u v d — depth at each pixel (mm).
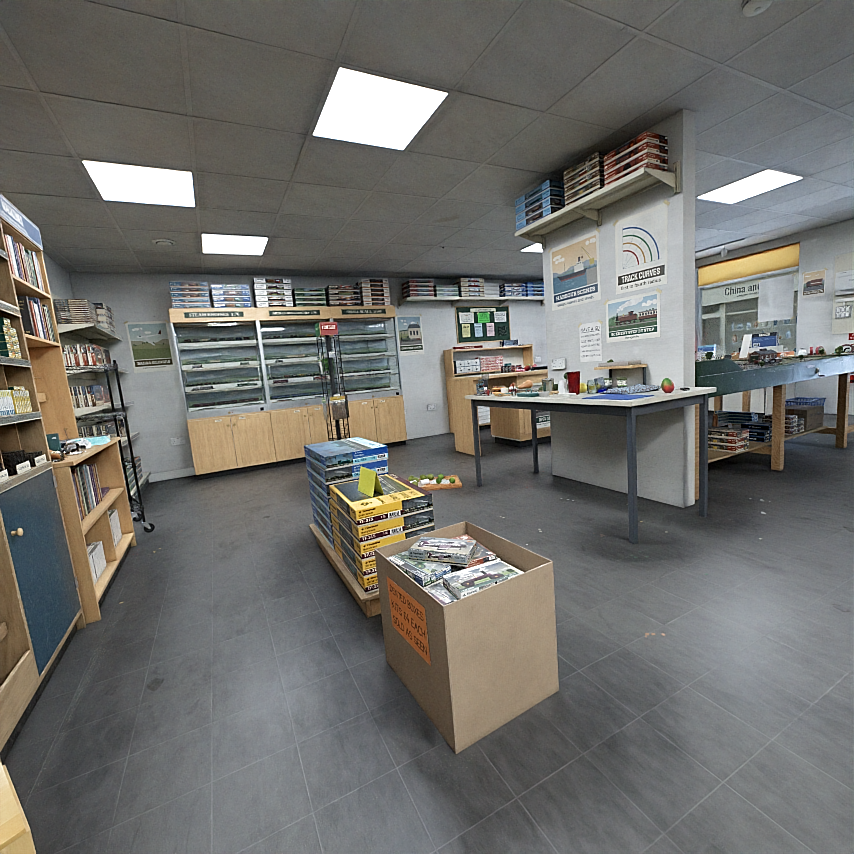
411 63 1889
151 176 2676
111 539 2446
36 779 1190
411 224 3971
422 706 1311
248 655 1652
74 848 998
